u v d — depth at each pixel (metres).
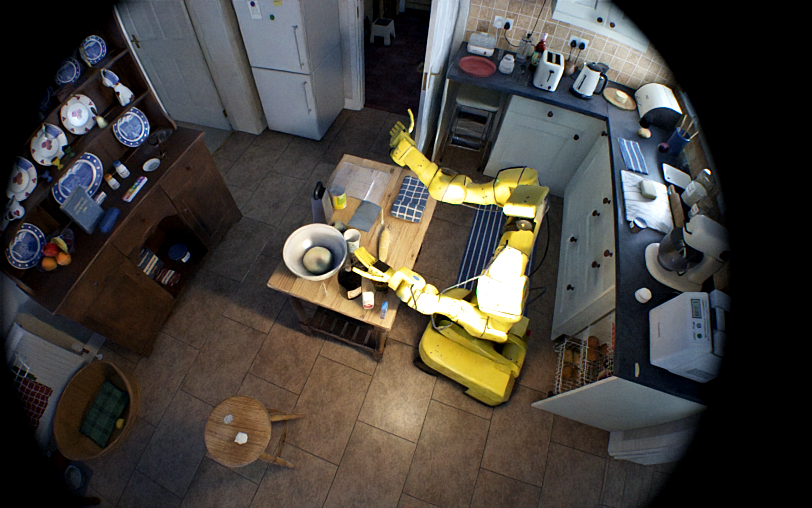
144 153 1.932
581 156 2.359
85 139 1.580
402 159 1.345
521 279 0.935
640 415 1.479
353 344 2.214
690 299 1.088
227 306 2.369
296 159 3.110
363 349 2.196
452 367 1.756
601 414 1.666
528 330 1.870
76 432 1.873
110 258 1.673
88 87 1.547
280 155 3.144
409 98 3.570
